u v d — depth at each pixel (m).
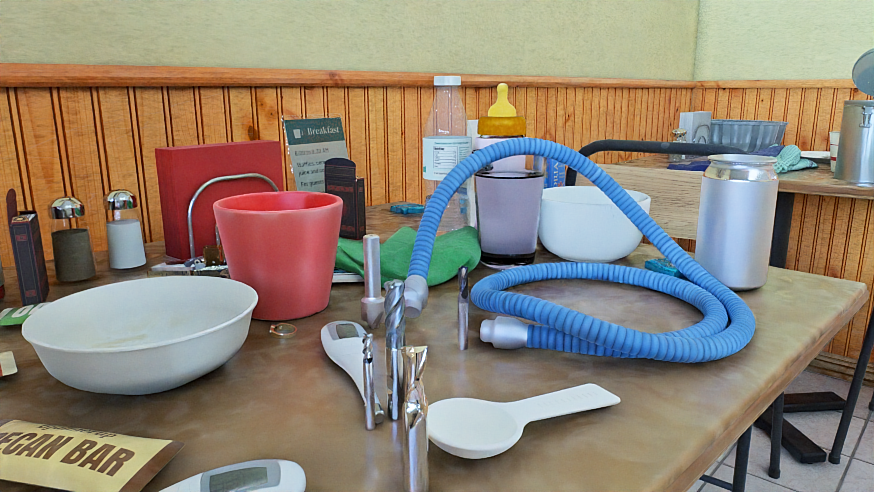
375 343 0.468
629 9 1.750
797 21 1.934
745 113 2.086
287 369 0.425
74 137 0.753
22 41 0.697
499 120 0.698
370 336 0.335
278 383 0.404
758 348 0.453
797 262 2.059
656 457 0.319
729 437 0.358
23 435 0.314
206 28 0.854
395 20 1.108
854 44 1.843
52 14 0.715
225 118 0.899
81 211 0.612
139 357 0.348
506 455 0.322
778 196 1.632
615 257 0.670
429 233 0.547
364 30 1.060
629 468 0.310
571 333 0.423
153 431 0.347
